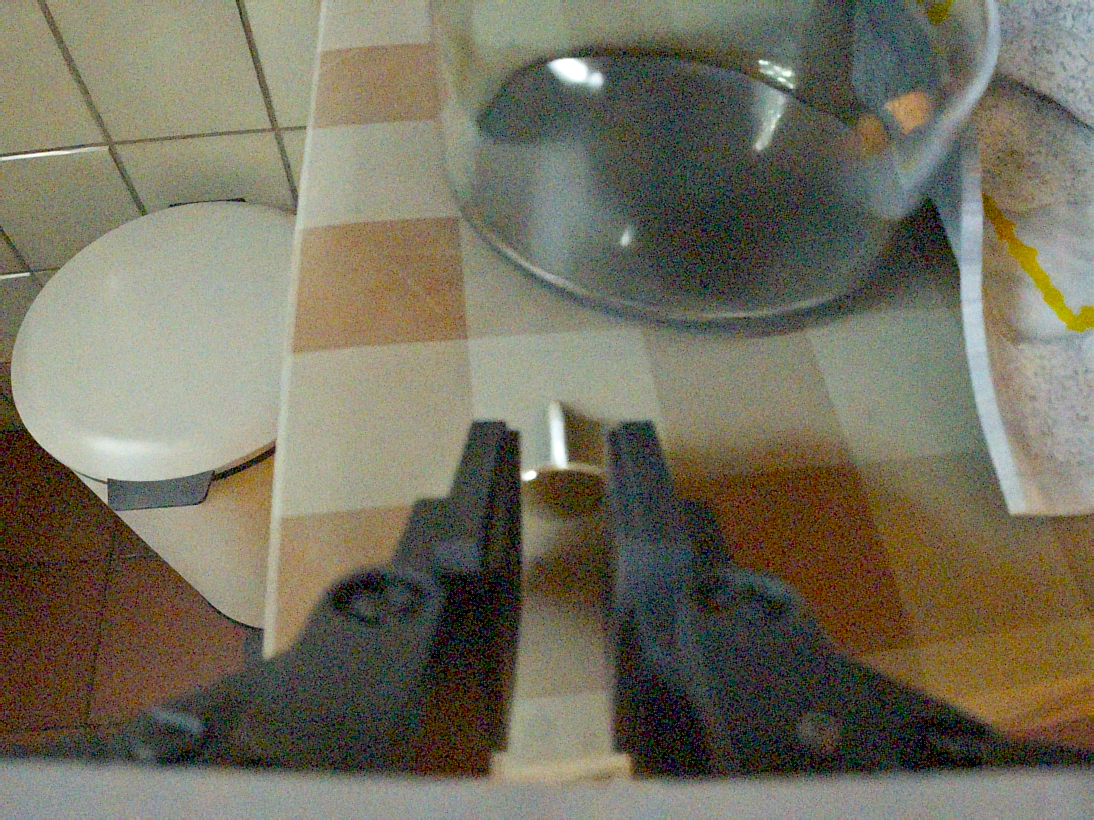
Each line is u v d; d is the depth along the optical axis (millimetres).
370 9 221
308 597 127
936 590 132
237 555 652
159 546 654
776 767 51
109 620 857
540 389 151
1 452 965
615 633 88
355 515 135
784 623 68
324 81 202
